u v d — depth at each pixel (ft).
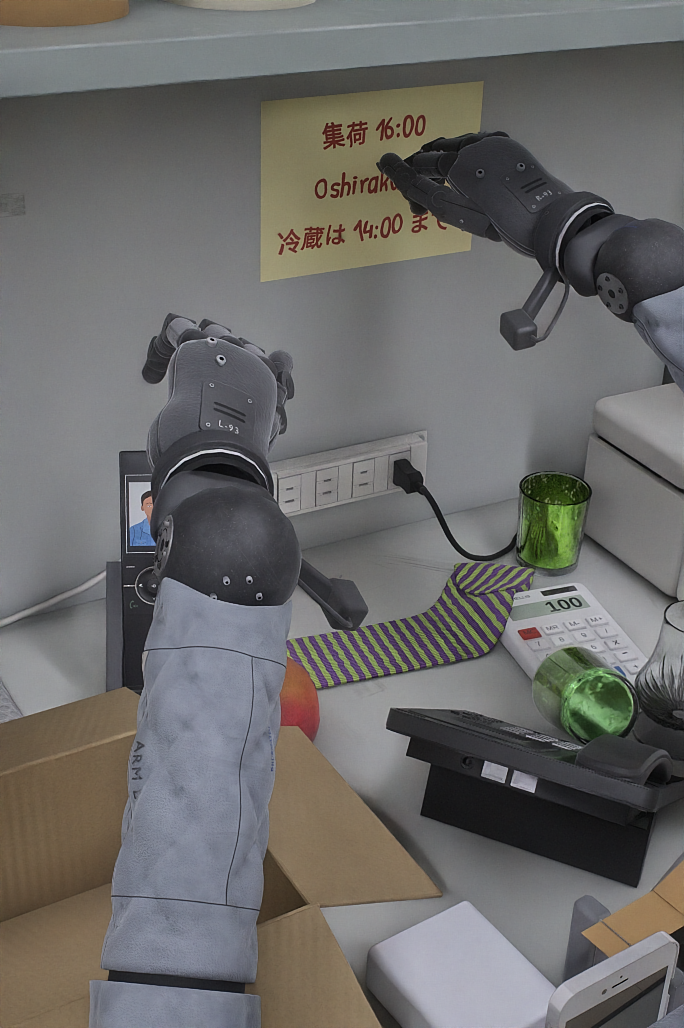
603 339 4.606
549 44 2.912
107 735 2.934
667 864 3.231
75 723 3.041
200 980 2.008
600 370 4.662
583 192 3.282
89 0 2.597
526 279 4.340
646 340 3.136
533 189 3.350
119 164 3.552
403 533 4.515
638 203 4.415
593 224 3.245
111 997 1.983
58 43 2.458
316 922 2.502
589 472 4.421
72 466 3.880
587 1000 2.252
